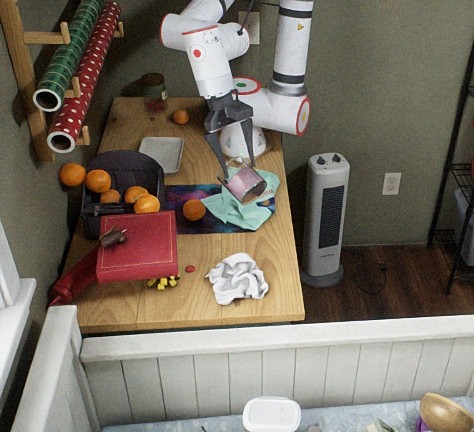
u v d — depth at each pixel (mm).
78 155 1698
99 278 1316
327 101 2326
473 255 2565
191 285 1476
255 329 1384
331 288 2578
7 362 1058
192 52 1309
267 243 1620
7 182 1166
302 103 1791
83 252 1535
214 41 1308
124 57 2104
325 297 2533
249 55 2167
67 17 1628
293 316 1437
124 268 1318
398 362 1498
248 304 1442
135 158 1545
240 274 1478
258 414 1346
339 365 1471
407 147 2513
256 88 1829
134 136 1978
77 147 1689
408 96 2366
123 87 2170
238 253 1507
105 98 2079
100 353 1299
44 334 1199
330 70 2249
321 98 2314
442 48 2263
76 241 1565
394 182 2607
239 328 1383
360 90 2319
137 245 1379
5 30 1165
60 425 1204
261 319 1427
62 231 1522
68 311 1250
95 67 1503
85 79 1435
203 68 1316
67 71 1240
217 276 1481
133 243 1383
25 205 1261
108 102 2127
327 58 2218
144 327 1384
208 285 1480
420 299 2572
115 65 2117
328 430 1458
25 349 1242
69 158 1605
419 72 2310
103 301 1413
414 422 1496
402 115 2415
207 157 1918
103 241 1346
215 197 1751
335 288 2580
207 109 2117
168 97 2204
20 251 1226
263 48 2158
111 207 1527
